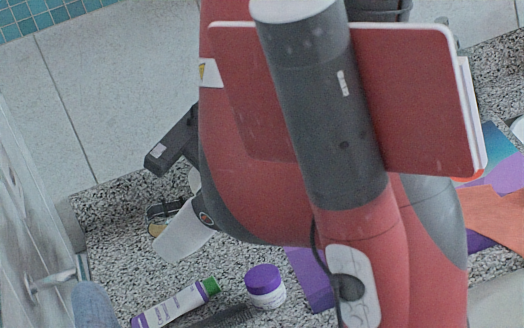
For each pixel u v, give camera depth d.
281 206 1.214
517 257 1.580
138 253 1.822
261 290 1.597
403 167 1.092
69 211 1.905
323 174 1.069
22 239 1.453
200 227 1.524
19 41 1.741
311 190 1.097
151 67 1.814
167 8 1.772
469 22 1.912
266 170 1.225
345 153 1.053
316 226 1.199
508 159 1.758
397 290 1.138
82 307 1.260
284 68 1.012
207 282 1.658
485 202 1.676
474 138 1.726
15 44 1.742
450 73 1.001
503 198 1.675
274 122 1.137
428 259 1.151
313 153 1.059
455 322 1.178
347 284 1.128
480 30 1.925
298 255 1.703
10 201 1.471
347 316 1.163
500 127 1.837
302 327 1.570
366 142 1.062
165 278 1.748
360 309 1.144
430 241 1.152
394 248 1.122
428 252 1.151
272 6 0.986
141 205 1.910
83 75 1.793
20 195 1.524
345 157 1.056
